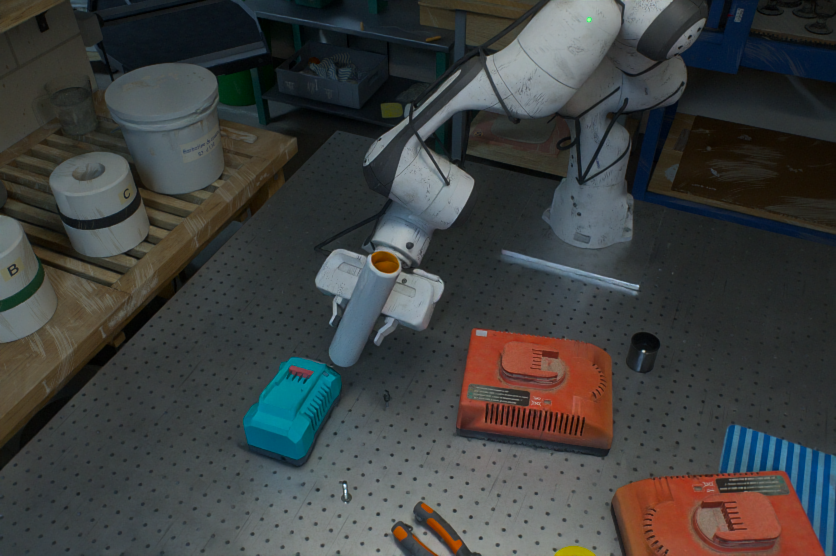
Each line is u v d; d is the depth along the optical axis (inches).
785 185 103.00
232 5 104.93
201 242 60.44
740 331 53.33
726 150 109.59
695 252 59.78
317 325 54.20
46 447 46.62
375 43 137.13
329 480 44.66
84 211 54.42
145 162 61.18
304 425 44.25
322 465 45.44
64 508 43.57
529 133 117.81
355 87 124.69
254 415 44.48
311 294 56.62
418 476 44.81
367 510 43.17
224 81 137.52
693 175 104.96
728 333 53.20
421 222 46.99
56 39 70.80
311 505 43.45
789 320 54.09
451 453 45.98
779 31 85.39
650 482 40.71
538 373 44.98
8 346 50.51
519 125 119.65
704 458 45.53
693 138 112.08
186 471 45.44
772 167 106.25
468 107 40.89
